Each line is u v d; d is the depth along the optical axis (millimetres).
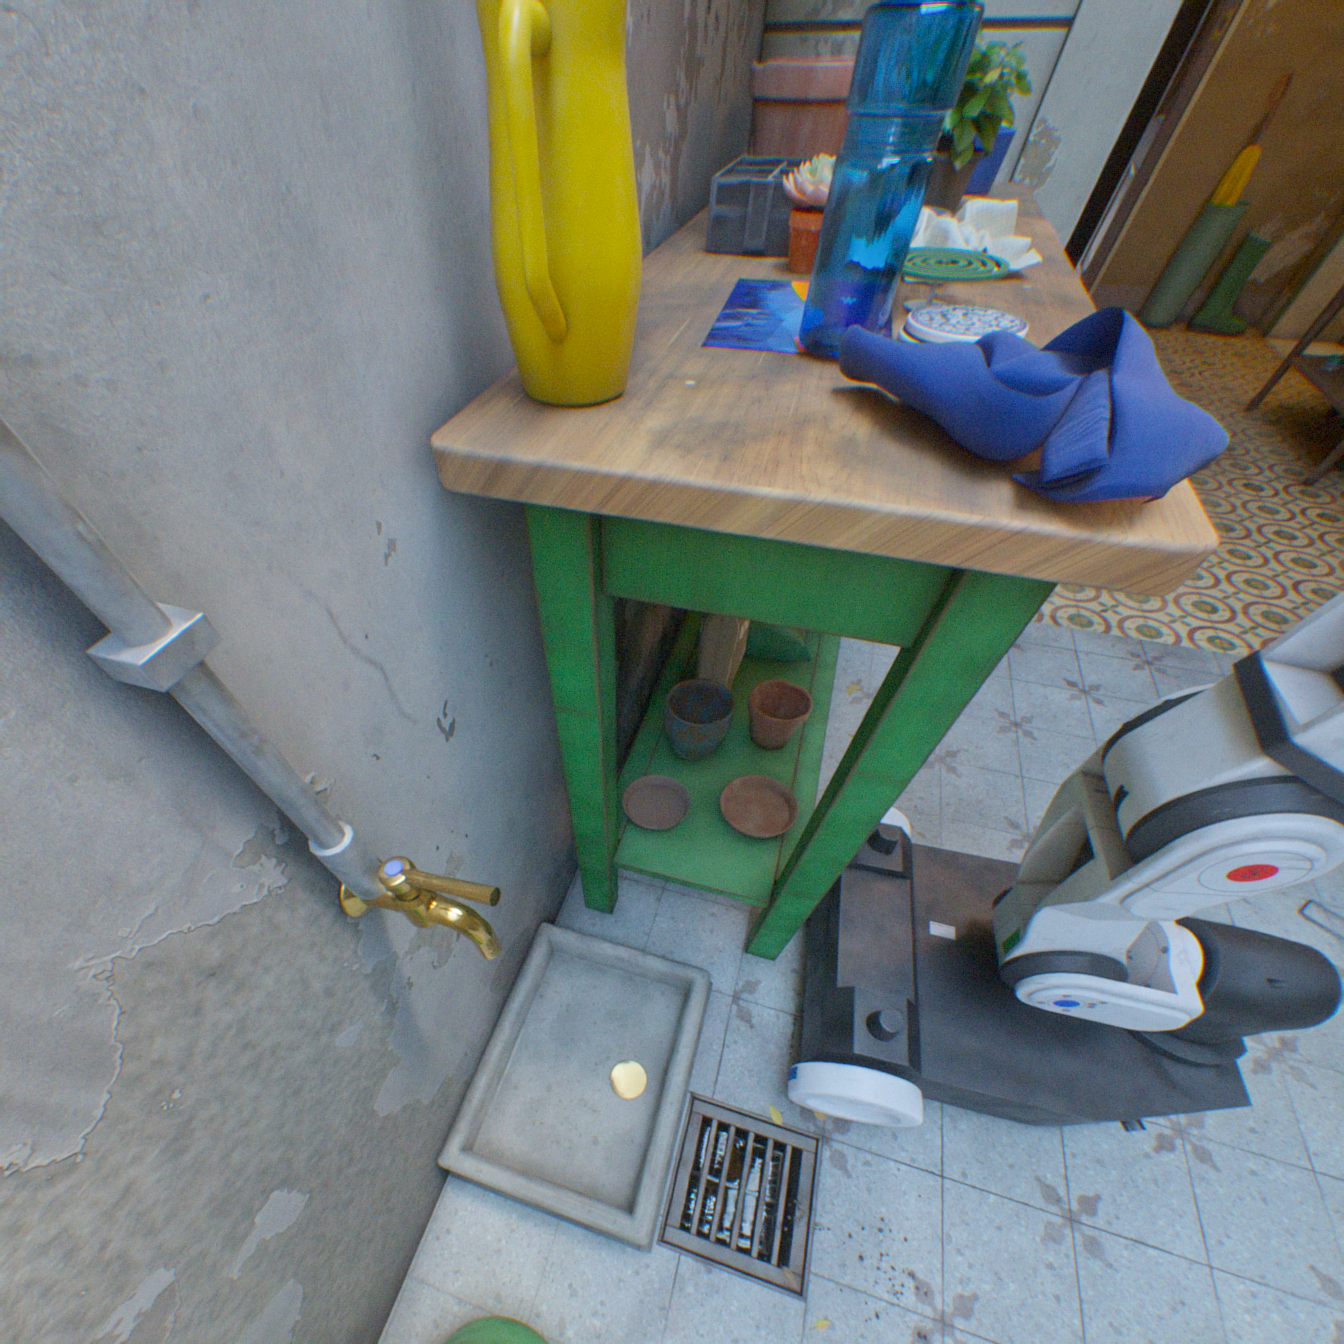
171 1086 316
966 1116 908
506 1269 802
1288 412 2481
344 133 267
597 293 336
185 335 225
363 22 262
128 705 241
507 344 440
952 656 429
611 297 341
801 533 335
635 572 475
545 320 325
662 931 1097
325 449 303
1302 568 1788
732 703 971
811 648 1241
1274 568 1789
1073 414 286
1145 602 1693
